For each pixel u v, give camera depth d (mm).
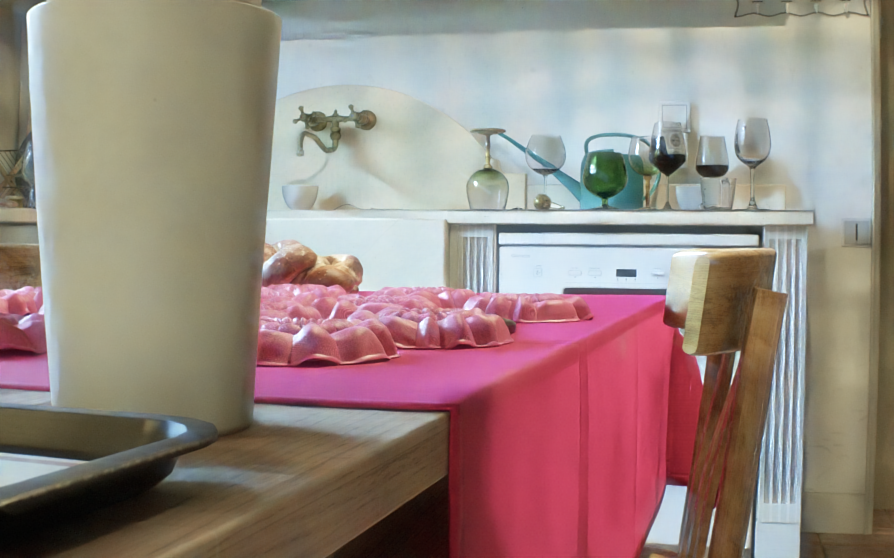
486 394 572
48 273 440
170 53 420
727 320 1065
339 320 745
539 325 1028
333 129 3460
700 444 1298
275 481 365
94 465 294
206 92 427
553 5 3405
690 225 2771
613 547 1015
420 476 475
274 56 459
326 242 2898
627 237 2759
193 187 428
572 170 3403
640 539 1226
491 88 3453
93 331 428
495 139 3453
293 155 3567
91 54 418
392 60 3520
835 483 3248
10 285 1516
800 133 3252
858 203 3219
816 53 3236
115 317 426
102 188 422
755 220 2668
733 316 1072
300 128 3560
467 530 534
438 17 3485
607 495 967
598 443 912
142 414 382
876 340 3203
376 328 740
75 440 380
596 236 2776
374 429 469
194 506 328
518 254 2822
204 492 347
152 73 419
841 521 3232
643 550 1387
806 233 2661
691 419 1566
